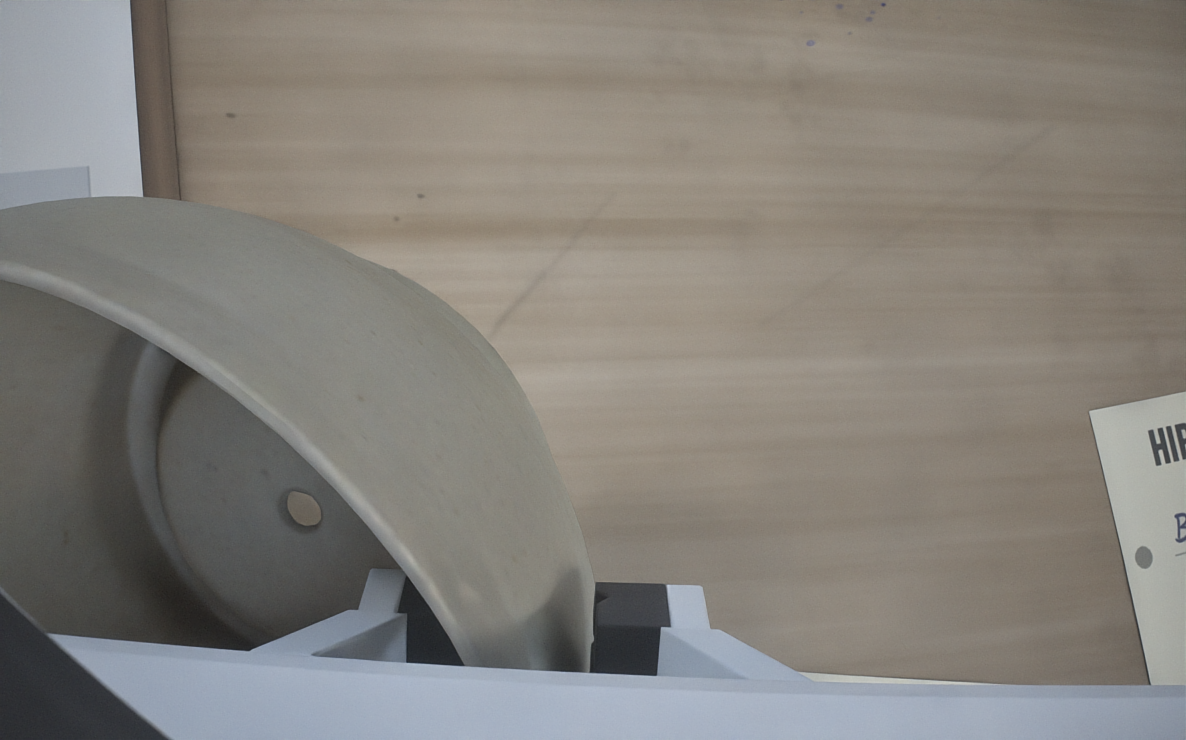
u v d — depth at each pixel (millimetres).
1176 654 426
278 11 394
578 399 393
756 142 424
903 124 439
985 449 423
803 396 410
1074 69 462
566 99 411
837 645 397
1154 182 462
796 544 400
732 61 428
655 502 392
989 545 416
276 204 382
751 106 426
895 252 428
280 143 386
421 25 404
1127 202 457
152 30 380
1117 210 455
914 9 450
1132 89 468
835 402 413
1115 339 444
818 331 416
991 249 438
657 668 210
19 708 61
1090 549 425
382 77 397
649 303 404
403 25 402
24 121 364
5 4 369
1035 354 434
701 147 419
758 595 394
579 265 401
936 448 418
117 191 367
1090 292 445
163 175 372
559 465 387
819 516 404
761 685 174
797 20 437
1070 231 448
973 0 457
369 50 398
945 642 406
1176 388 447
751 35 431
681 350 404
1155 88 471
